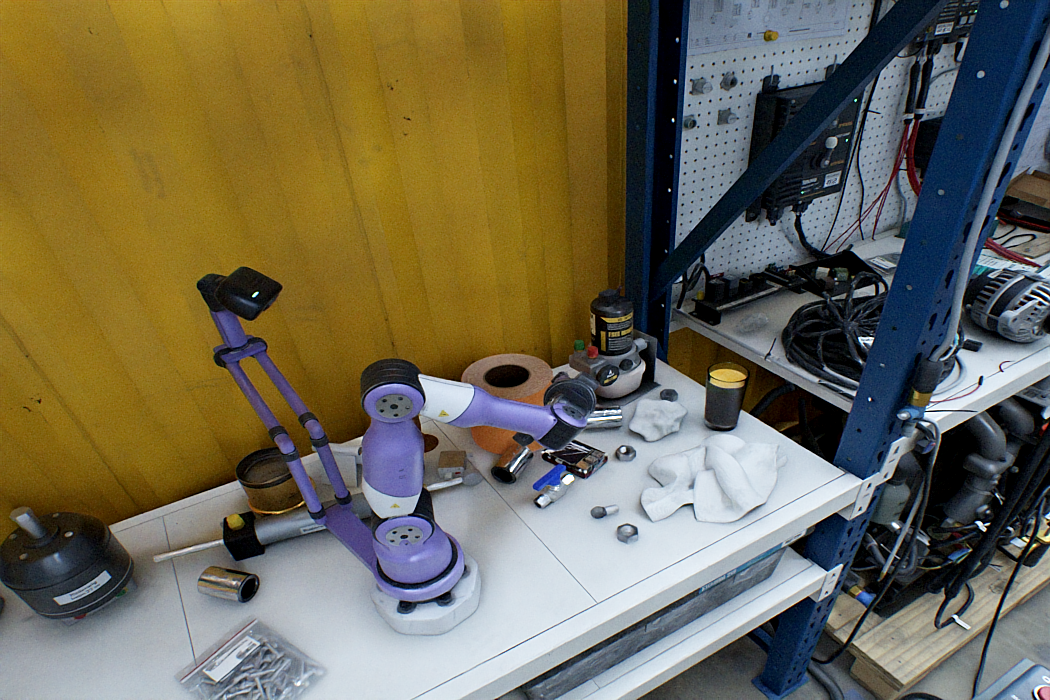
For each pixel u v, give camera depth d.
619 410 1.229
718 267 1.532
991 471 1.537
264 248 1.119
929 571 1.914
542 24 1.140
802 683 1.649
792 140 0.951
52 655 0.901
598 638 0.916
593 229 1.423
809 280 1.507
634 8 1.047
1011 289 1.233
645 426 1.207
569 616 0.904
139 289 1.050
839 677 1.660
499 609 0.921
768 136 1.320
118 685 0.856
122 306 1.056
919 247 0.837
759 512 1.043
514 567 0.983
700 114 1.259
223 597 0.944
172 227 0.996
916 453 1.694
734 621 1.186
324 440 0.901
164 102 0.910
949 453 1.769
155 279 1.039
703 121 1.272
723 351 1.950
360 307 1.236
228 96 0.968
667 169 1.258
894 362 0.941
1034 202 1.769
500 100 1.143
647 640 1.127
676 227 1.394
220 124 0.983
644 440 1.214
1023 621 1.755
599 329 1.239
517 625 0.897
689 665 1.166
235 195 1.048
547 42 1.163
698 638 1.162
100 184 0.934
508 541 1.028
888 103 1.511
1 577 0.865
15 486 1.129
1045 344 1.270
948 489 1.949
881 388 0.979
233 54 0.941
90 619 0.950
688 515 1.048
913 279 0.863
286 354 1.237
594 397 0.901
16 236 0.920
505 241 1.311
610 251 1.463
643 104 1.124
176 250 1.017
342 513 0.990
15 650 0.912
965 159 0.746
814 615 1.384
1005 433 1.598
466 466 1.180
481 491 1.128
